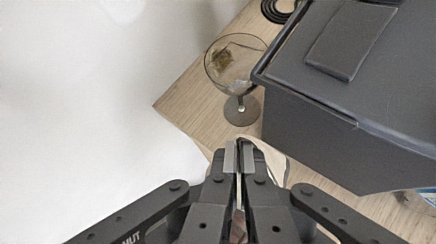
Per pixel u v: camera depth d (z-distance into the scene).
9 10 0.237
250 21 0.515
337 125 0.218
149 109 0.469
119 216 0.081
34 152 0.326
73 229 0.492
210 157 0.720
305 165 0.364
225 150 0.126
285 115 0.264
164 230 0.099
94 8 0.282
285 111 0.256
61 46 0.276
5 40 0.244
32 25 0.250
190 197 0.097
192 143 0.737
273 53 0.233
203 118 0.433
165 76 0.452
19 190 0.346
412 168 0.207
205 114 0.436
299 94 0.204
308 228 0.090
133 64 0.374
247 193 0.092
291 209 0.089
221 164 0.120
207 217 0.073
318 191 0.091
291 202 0.092
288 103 0.238
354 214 0.079
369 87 0.197
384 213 0.330
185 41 0.443
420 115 0.182
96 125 0.383
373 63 0.205
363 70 0.204
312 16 0.238
